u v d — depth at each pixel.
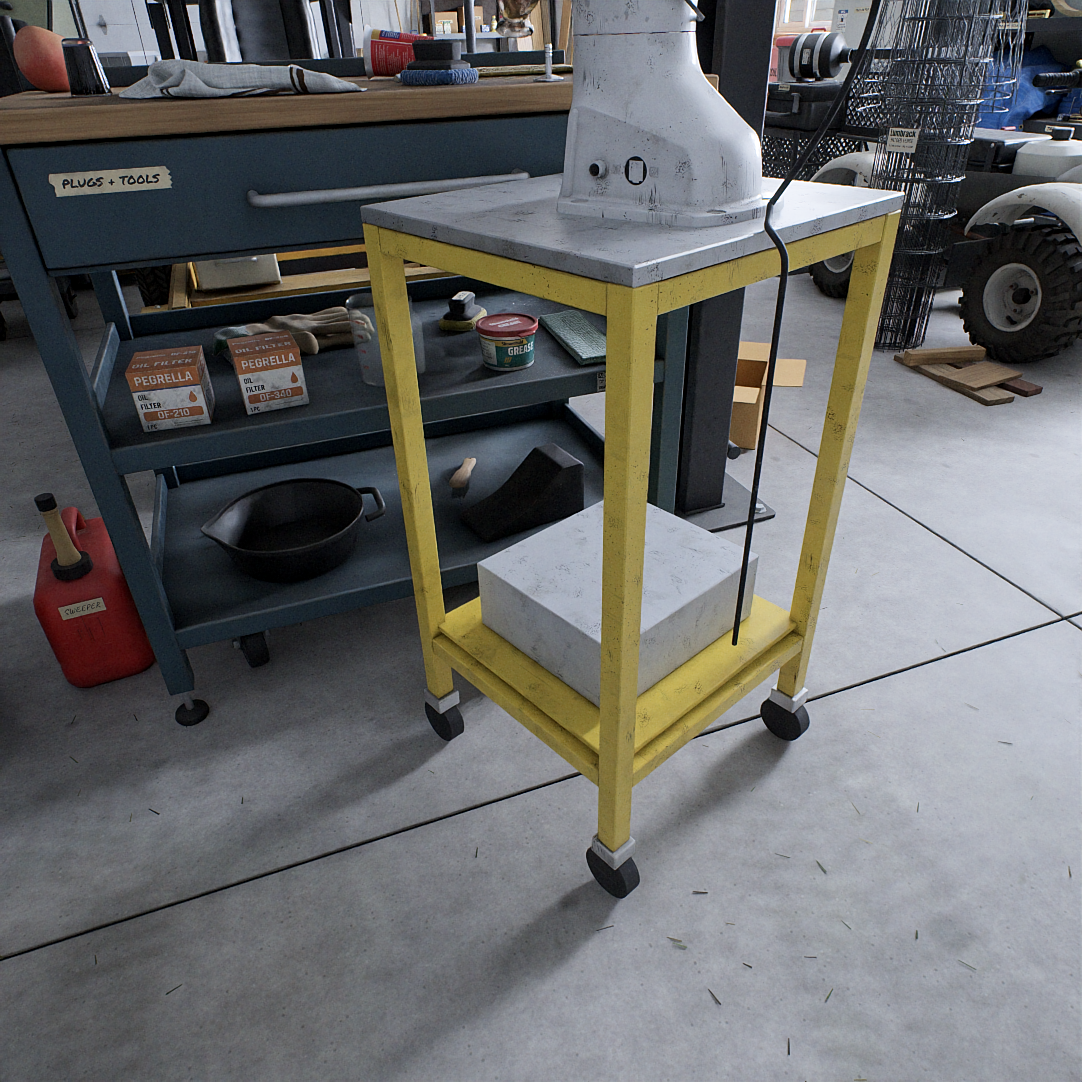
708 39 1.359
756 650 1.018
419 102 0.910
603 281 0.594
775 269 0.683
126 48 8.436
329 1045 0.834
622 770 0.851
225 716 1.250
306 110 0.875
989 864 0.992
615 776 0.849
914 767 1.125
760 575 1.533
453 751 1.175
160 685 1.315
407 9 9.199
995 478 1.833
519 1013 0.856
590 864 0.979
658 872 0.996
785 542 1.629
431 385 1.155
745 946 0.912
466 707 1.252
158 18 2.879
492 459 1.600
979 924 0.927
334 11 2.925
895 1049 0.816
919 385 2.320
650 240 0.630
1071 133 2.425
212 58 2.765
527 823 1.063
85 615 1.242
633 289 0.571
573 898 0.969
